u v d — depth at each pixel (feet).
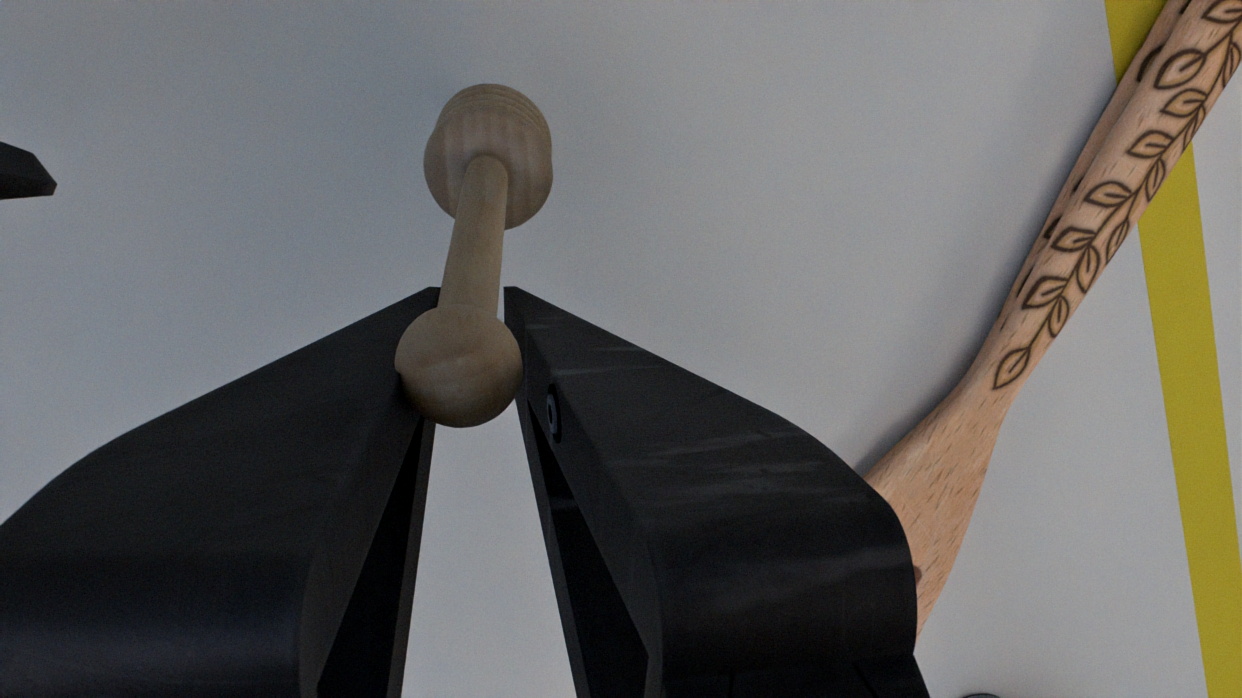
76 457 0.847
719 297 1.000
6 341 0.798
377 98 0.827
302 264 0.854
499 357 0.339
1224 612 1.461
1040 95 1.044
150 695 0.211
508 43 0.847
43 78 0.745
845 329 1.064
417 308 0.406
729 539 0.249
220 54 0.778
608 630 0.364
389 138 0.842
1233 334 1.265
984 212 1.072
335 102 0.818
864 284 1.052
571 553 0.379
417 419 0.381
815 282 1.031
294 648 0.217
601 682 0.352
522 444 0.983
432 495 0.970
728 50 0.914
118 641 0.208
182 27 0.763
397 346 0.343
